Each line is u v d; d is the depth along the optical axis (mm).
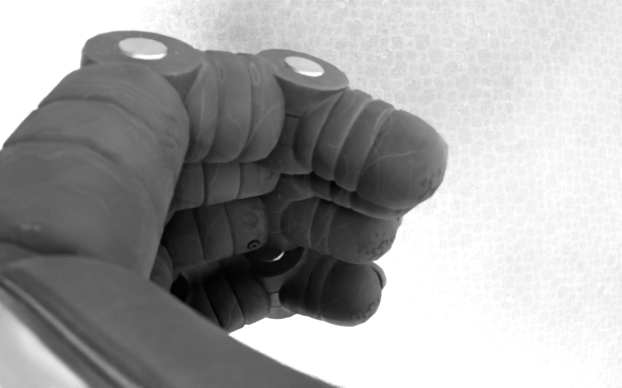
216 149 79
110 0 195
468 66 226
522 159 237
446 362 246
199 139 76
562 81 236
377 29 216
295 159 89
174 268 124
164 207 56
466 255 239
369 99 87
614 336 267
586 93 239
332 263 139
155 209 53
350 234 121
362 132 81
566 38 233
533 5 227
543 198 242
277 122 81
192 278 136
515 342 252
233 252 132
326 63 93
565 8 231
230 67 78
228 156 83
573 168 243
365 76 218
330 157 83
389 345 239
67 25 193
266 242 136
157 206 53
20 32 190
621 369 274
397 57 220
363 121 81
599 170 247
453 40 223
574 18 232
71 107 52
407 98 223
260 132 81
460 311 243
